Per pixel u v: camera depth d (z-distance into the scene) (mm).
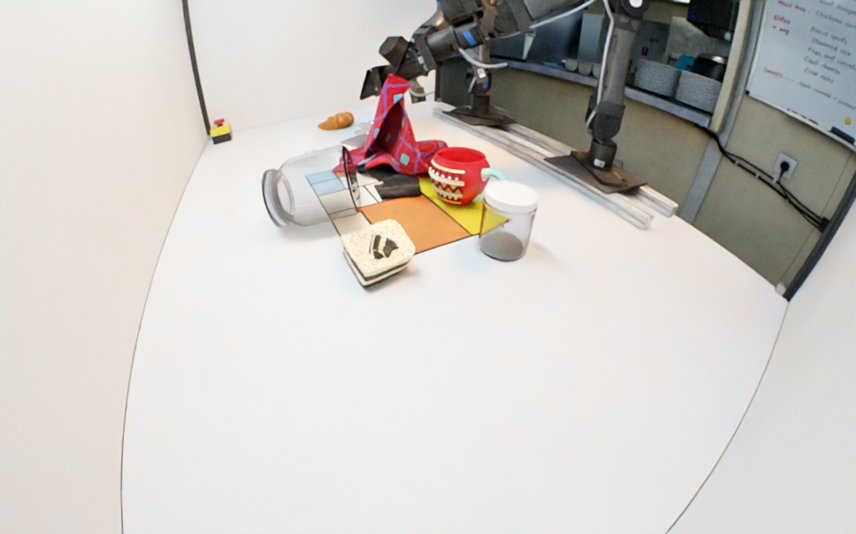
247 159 772
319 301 373
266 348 314
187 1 660
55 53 159
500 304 376
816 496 53
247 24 824
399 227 417
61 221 193
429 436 250
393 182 609
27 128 137
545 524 187
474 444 244
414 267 426
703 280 412
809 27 440
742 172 944
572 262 442
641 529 169
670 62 3629
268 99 1025
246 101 988
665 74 1152
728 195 1036
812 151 626
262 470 214
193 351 300
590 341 329
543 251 461
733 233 1054
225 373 284
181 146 651
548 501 201
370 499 205
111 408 206
